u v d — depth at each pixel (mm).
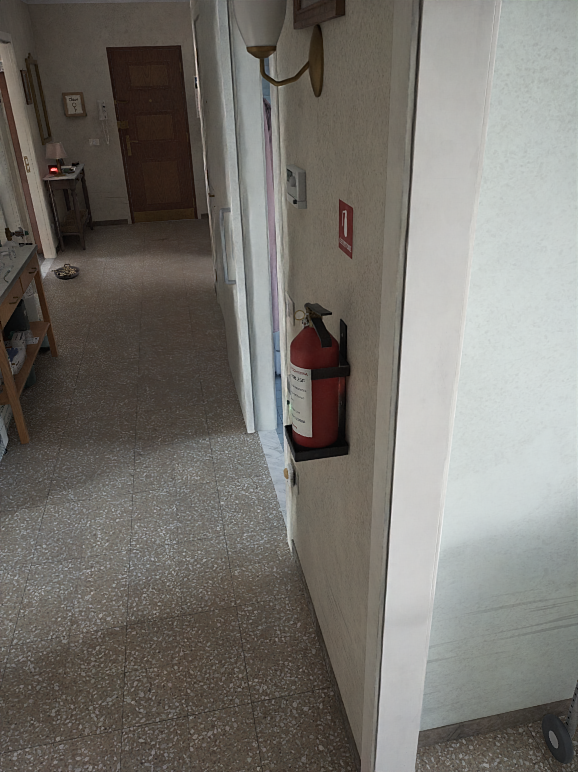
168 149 7910
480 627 1583
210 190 4741
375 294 1080
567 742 1658
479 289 1133
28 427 3473
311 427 1354
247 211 2805
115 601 2297
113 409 3631
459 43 793
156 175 8019
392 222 924
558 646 1688
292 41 1475
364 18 973
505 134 1010
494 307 1156
